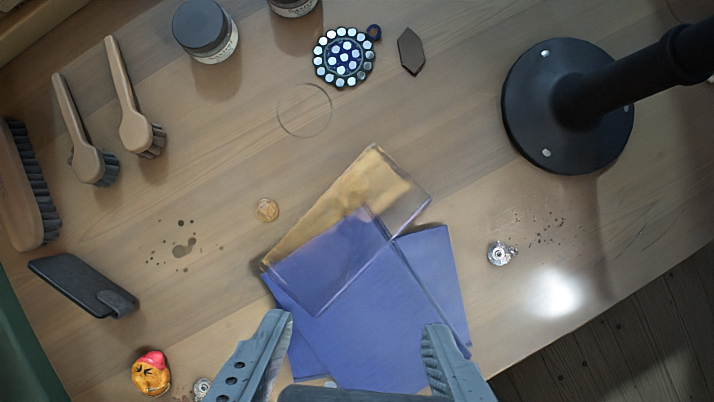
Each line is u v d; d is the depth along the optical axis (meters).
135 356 0.414
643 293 1.293
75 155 0.381
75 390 0.416
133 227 0.412
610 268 0.403
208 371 0.412
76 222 0.413
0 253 0.416
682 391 1.295
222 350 0.412
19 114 0.413
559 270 0.404
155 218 0.411
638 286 0.403
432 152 0.405
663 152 0.400
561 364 1.302
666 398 1.297
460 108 0.404
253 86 0.407
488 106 0.403
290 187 0.408
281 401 0.061
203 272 0.411
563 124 0.378
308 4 0.386
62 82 0.400
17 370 0.458
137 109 0.410
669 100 0.399
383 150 0.406
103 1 0.409
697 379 1.293
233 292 0.411
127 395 0.415
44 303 0.415
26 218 0.371
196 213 0.410
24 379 0.458
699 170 0.399
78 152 0.381
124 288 0.413
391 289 0.383
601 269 0.403
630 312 1.295
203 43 0.362
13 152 0.378
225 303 0.411
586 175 0.402
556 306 0.405
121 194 0.411
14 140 0.390
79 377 0.416
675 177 0.400
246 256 0.410
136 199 0.411
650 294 1.293
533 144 0.390
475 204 0.405
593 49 0.388
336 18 0.405
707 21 0.199
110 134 0.411
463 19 0.402
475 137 0.404
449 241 0.395
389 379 0.386
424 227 0.406
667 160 0.400
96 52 0.410
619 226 0.402
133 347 0.414
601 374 1.300
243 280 0.410
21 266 0.415
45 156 0.413
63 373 0.416
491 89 0.403
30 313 0.416
